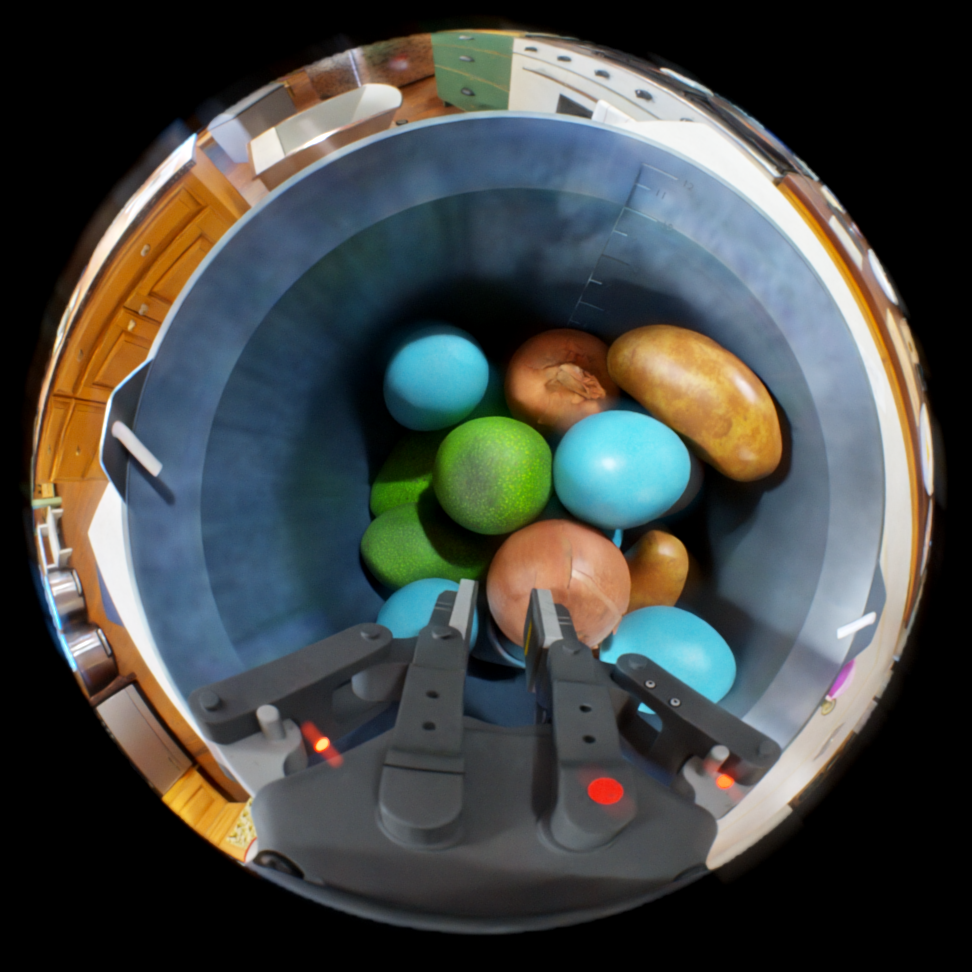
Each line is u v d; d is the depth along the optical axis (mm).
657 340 162
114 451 82
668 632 157
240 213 753
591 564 159
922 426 305
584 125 89
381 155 95
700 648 147
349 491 259
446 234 146
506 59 572
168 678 92
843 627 98
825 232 355
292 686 65
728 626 180
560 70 510
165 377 97
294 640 166
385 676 88
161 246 501
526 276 188
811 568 135
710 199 100
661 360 160
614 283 177
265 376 145
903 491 333
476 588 131
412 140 93
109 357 615
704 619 200
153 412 97
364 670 83
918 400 307
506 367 257
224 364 120
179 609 109
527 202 132
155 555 103
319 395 189
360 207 113
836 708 343
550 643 104
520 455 171
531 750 60
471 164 110
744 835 355
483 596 226
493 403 251
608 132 89
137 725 929
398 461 264
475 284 191
